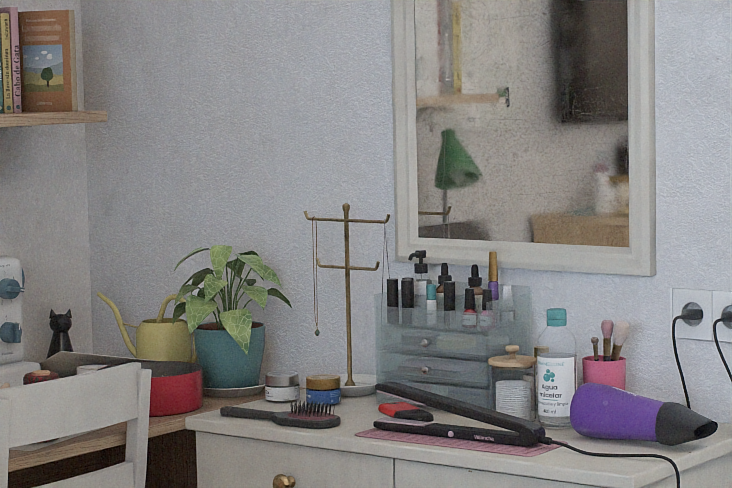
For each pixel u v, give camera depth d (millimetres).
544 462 2700
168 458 3692
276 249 3539
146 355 3576
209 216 3636
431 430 2889
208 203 3635
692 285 3006
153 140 3711
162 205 3711
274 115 3513
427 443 2843
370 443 2878
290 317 3532
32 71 3493
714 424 2783
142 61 3710
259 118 3536
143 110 3720
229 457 3078
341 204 3433
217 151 3609
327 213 3455
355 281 3429
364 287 3417
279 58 3493
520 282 3208
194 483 3655
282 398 3220
